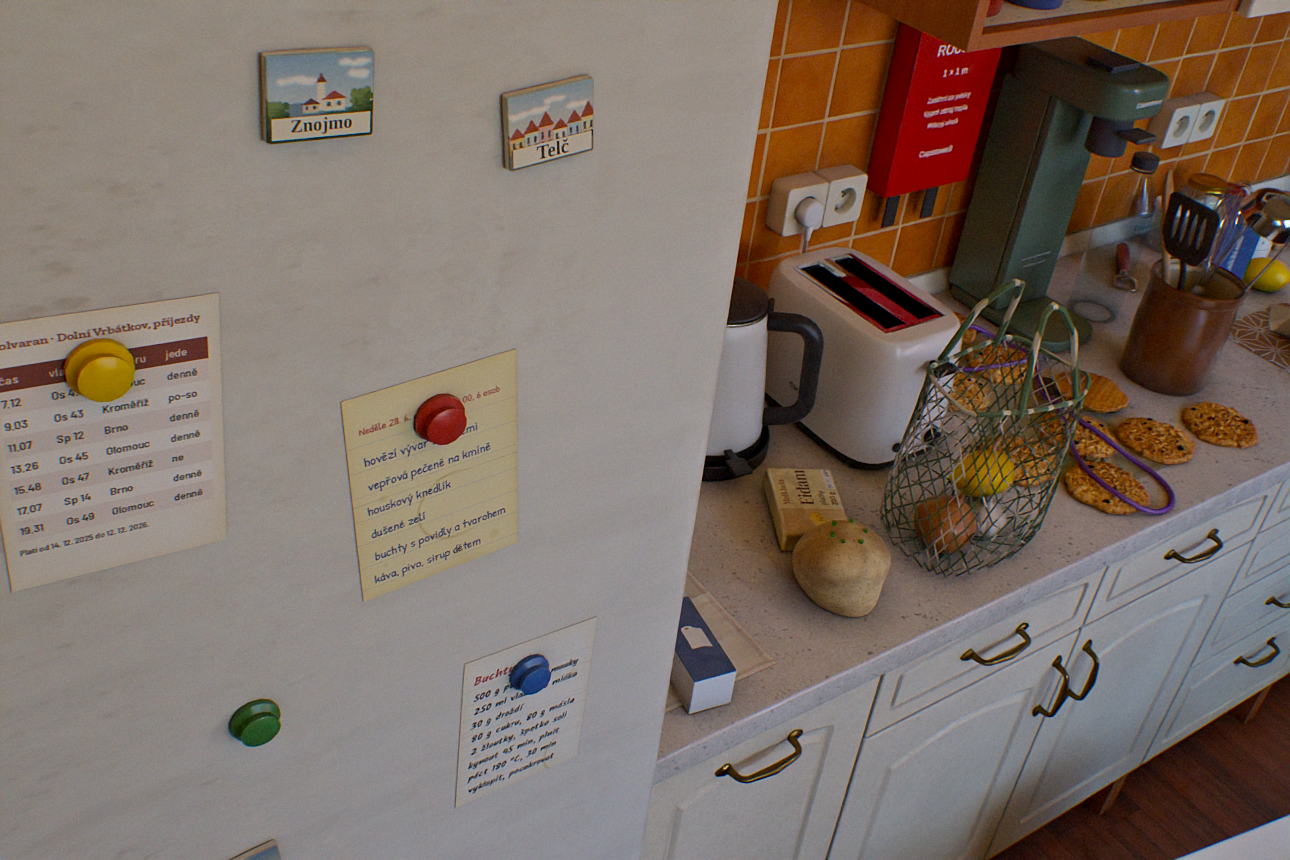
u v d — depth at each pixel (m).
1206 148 2.311
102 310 0.554
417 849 0.915
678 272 0.744
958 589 1.449
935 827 1.783
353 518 0.705
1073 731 1.893
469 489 0.743
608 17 0.620
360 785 0.837
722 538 1.482
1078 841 2.230
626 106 0.656
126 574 0.638
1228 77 2.223
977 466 1.503
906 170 1.792
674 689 1.274
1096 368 1.891
